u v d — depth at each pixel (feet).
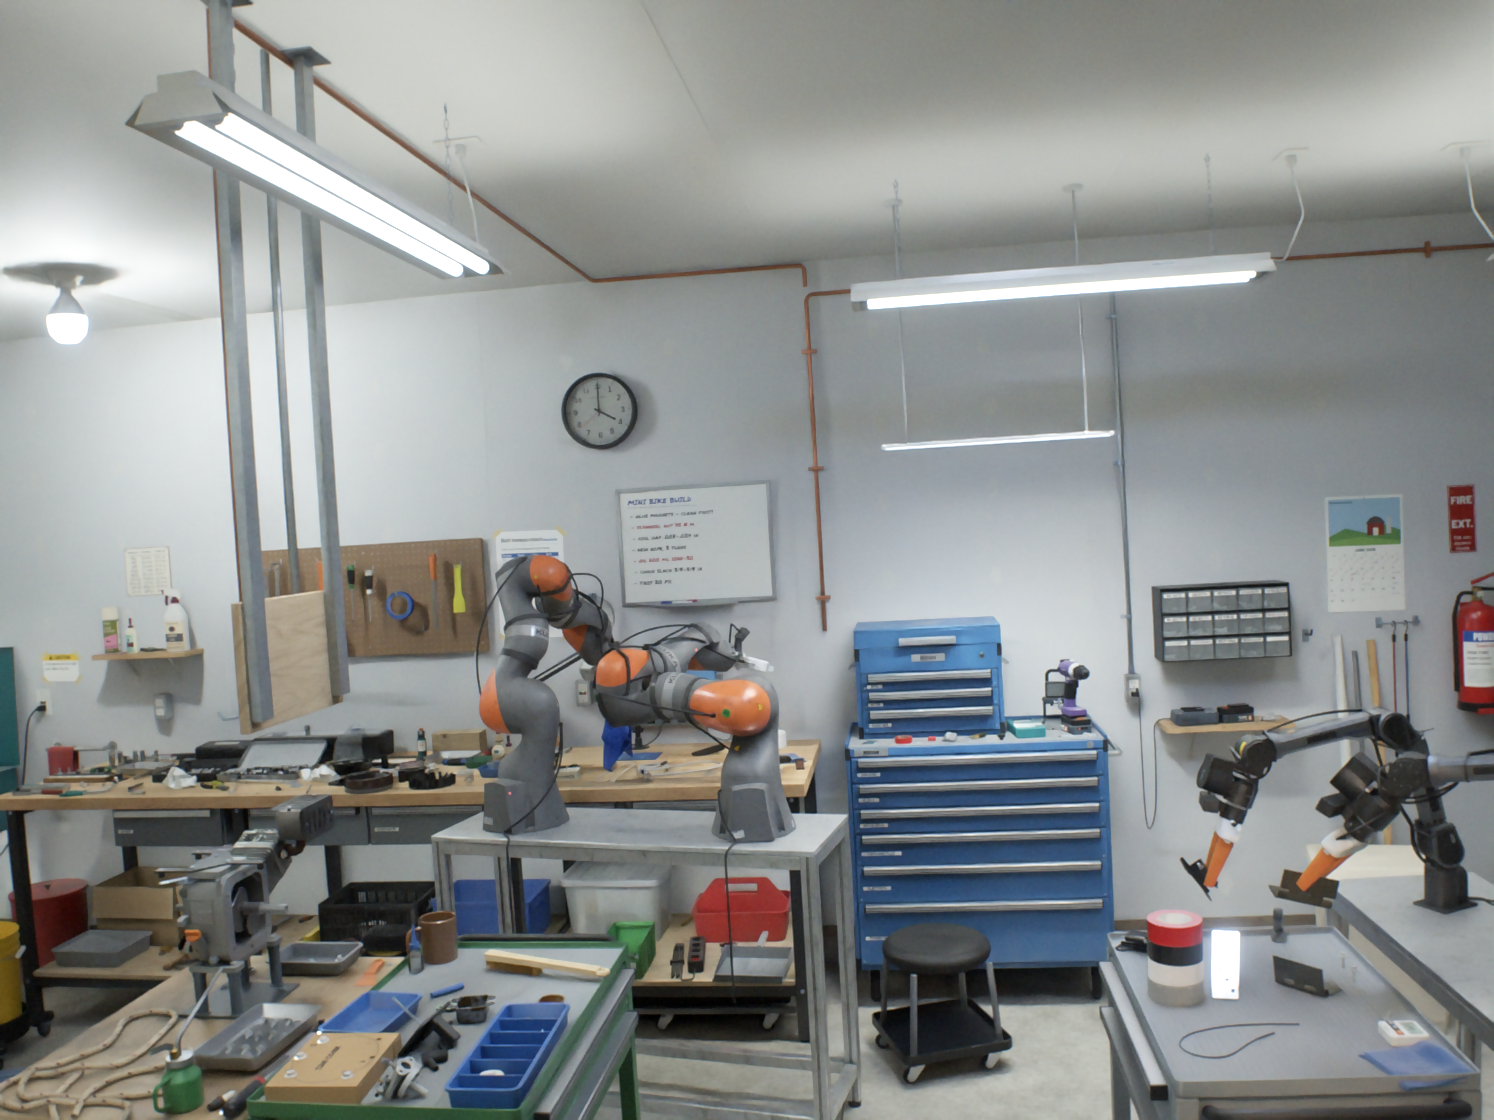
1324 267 14.205
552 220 12.280
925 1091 11.727
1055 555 14.784
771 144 10.186
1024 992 13.992
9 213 10.553
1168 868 14.743
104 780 14.792
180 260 12.830
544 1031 6.898
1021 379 14.755
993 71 8.705
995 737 13.748
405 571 15.864
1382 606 14.259
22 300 14.163
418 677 15.985
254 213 11.228
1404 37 8.289
